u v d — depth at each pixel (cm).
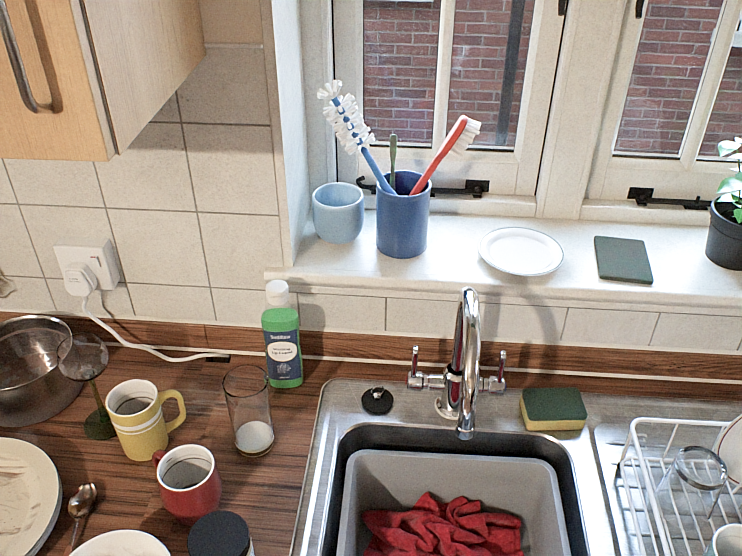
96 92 59.1
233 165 97.6
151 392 99.6
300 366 110.0
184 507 87.3
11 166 101.1
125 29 63.4
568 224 118.5
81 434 104.3
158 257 109.3
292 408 108.9
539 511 104.0
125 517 92.4
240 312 115.0
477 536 103.0
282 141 94.7
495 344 112.7
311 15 102.2
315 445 102.3
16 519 89.5
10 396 100.9
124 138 64.8
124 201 103.2
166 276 111.6
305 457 100.9
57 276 113.9
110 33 60.4
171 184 100.5
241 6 83.7
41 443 102.8
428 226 118.0
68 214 105.7
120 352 119.5
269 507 93.9
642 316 107.6
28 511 90.3
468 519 103.6
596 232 116.4
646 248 112.4
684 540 87.3
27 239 109.5
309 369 116.1
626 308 105.6
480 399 110.1
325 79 108.0
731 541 80.1
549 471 101.1
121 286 113.9
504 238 113.4
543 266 106.9
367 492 108.7
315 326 115.3
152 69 70.5
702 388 112.0
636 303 104.4
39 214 106.2
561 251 109.0
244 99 91.2
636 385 112.7
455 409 106.3
